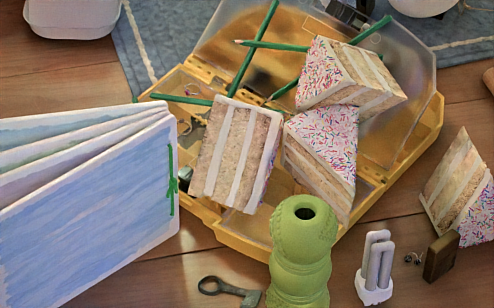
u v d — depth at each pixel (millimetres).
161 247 1356
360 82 1294
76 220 1231
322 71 1334
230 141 1342
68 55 1550
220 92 1471
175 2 1615
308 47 1425
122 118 1233
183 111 1455
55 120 1237
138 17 1594
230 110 1343
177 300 1311
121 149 1211
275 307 1263
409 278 1338
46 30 1546
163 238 1358
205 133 1343
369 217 1392
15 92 1505
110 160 1210
